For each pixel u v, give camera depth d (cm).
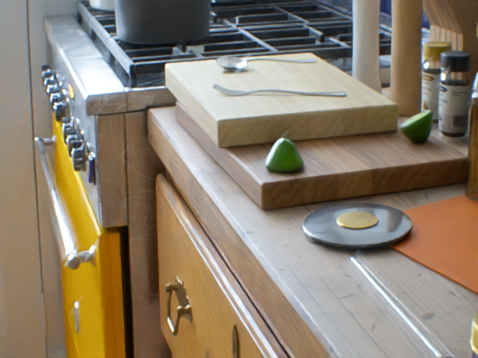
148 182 166.9
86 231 184.8
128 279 172.6
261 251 103.8
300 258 101.8
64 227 183.9
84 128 180.3
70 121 191.3
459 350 81.9
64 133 190.1
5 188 251.9
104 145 163.3
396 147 127.2
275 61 161.6
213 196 121.6
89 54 193.3
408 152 125.1
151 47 187.7
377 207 112.0
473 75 160.7
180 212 144.7
